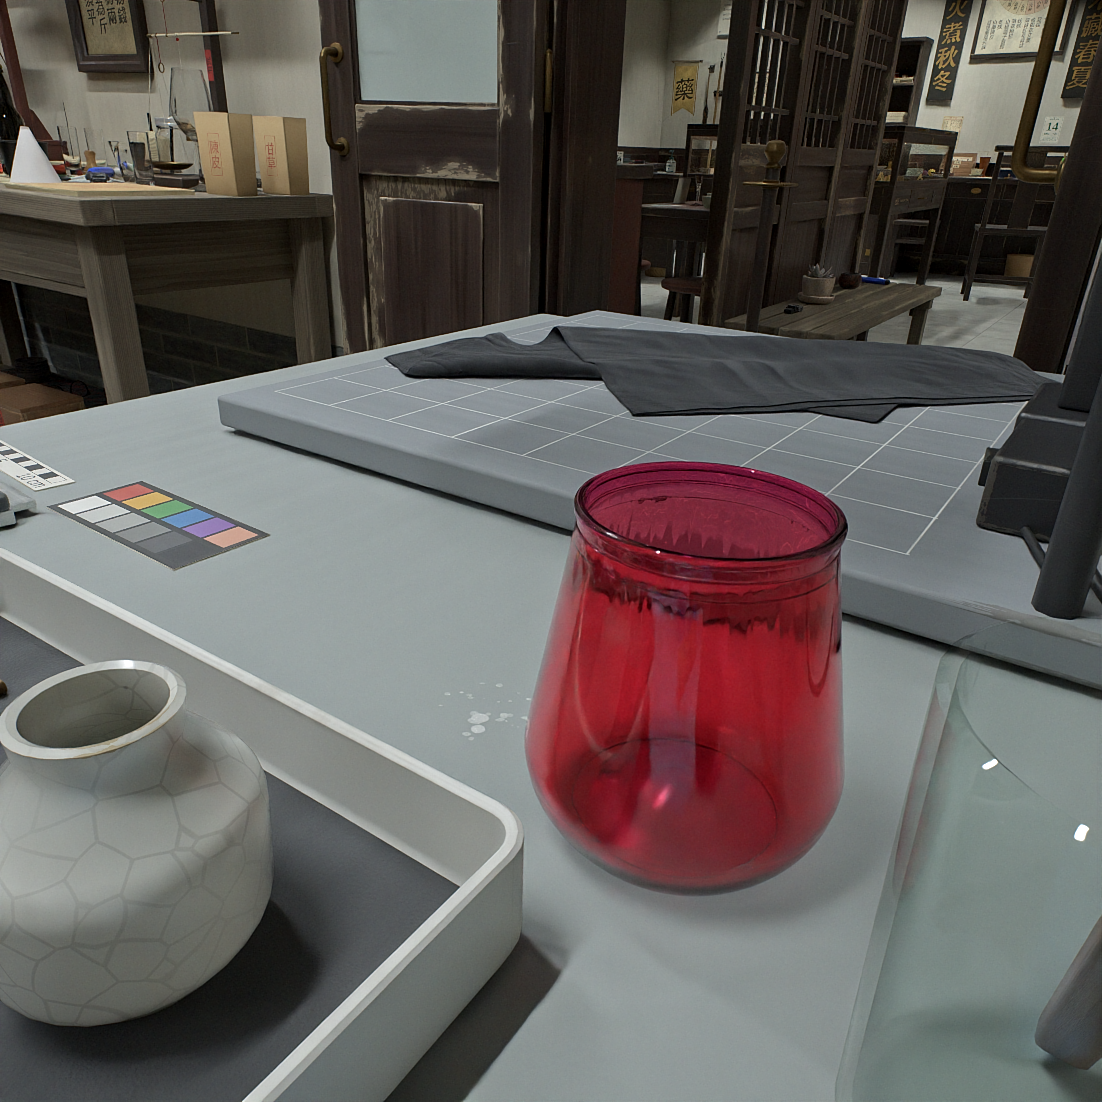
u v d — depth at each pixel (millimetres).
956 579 343
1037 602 320
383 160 1711
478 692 303
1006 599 328
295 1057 145
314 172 1991
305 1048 146
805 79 2846
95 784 158
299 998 184
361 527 430
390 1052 166
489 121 1590
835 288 3538
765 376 612
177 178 1894
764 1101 177
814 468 460
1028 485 373
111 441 536
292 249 1985
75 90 2389
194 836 164
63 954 155
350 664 316
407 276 1792
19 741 156
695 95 8524
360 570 386
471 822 205
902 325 5392
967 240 7637
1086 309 447
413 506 457
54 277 1702
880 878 231
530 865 231
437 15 1575
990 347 4823
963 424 545
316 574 381
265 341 2286
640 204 2427
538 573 389
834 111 3233
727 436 507
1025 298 6573
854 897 225
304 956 193
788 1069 183
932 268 7860
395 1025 165
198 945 168
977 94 7266
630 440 495
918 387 612
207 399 629
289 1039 175
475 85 1590
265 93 1997
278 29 1914
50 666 294
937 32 7287
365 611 353
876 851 240
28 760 154
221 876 167
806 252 3340
